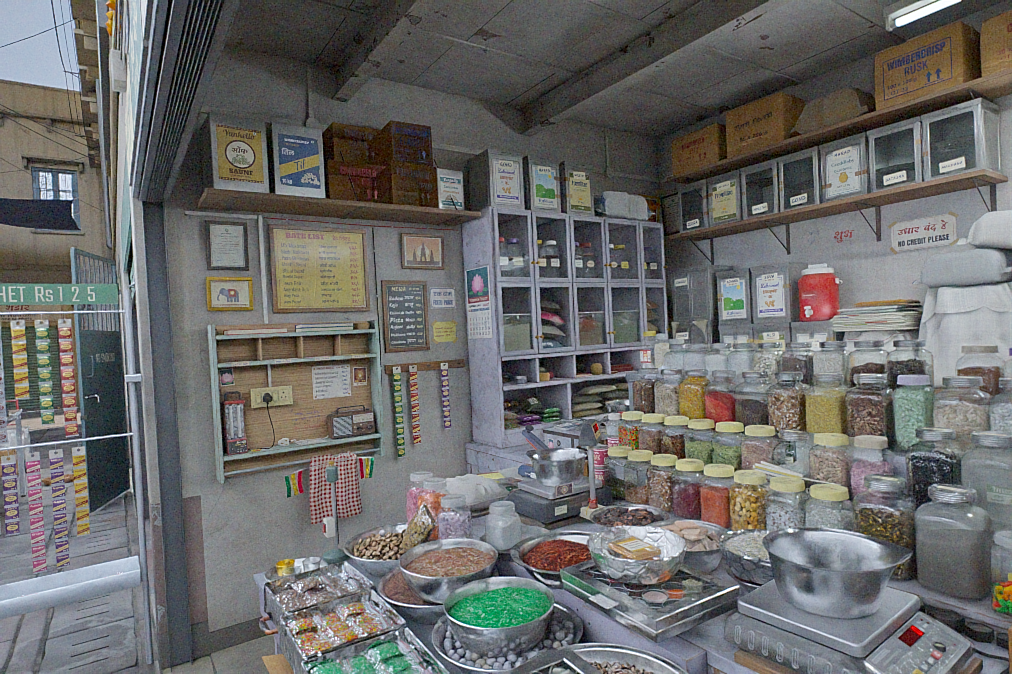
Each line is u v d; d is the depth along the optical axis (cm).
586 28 282.3
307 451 298.2
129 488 596.6
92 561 402.4
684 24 274.3
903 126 292.7
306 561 191.9
